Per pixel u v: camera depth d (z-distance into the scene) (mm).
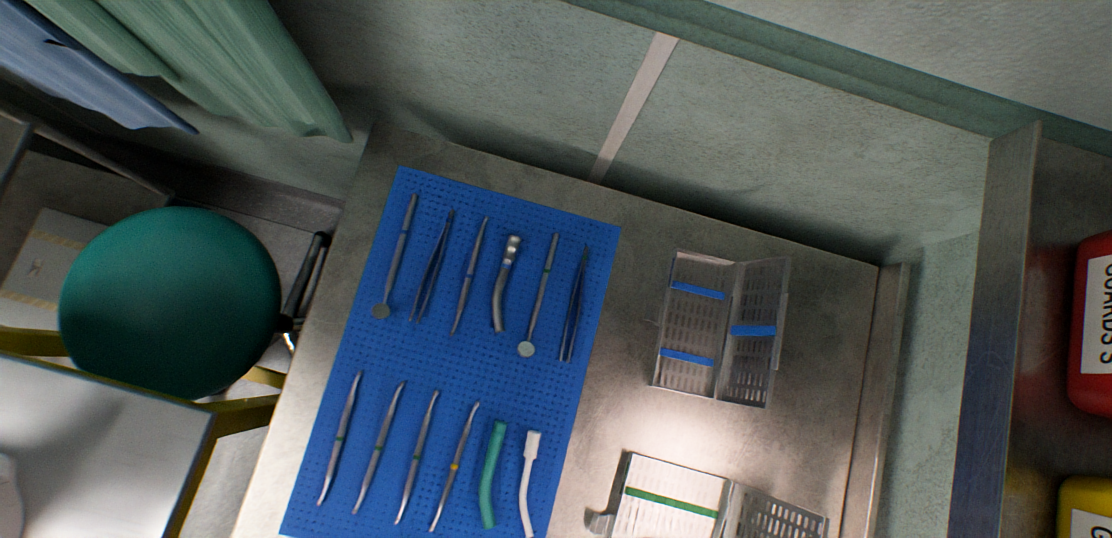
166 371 892
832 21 433
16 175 1353
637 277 731
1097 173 370
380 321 677
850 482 720
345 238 690
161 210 941
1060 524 318
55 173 1365
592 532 653
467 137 847
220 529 1408
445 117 795
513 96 683
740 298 719
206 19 496
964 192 635
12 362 678
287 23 645
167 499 675
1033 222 357
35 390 676
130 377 886
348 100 821
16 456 662
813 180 700
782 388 732
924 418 725
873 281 776
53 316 1281
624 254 734
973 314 364
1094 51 400
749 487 662
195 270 924
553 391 690
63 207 1355
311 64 734
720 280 744
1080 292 342
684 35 482
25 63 815
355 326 672
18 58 757
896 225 768
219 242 938
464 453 664
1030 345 342
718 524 684
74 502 662
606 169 827
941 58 442
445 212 710
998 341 340
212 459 1432
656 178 820
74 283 900
